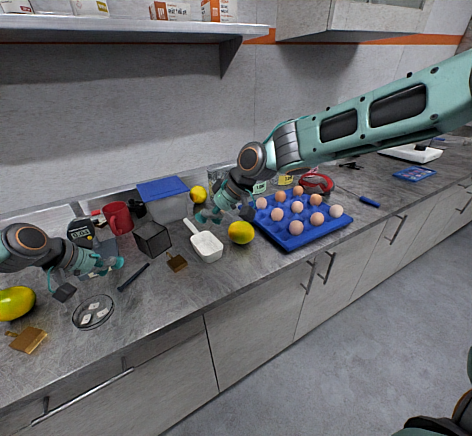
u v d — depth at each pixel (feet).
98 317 1.636
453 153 4.232
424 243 4.935
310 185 3.311
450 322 4.450
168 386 2.346
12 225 1.136
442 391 3.528
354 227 2.441
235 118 3.404
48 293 1.873
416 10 2.848
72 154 2.612
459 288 5.102
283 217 2.538
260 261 2.072
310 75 3.678
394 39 4.187
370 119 0.862
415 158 3.870
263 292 2.335
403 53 4.502
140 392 2.125
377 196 2.990
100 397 1.846
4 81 2.068
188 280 1.921
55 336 1.553
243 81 3.176
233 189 1.432
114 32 1.811
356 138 0.887
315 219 2.332
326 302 3.580
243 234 2.134
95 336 1.540
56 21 1.587
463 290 5.053
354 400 3.484
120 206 2.587
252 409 3.449
